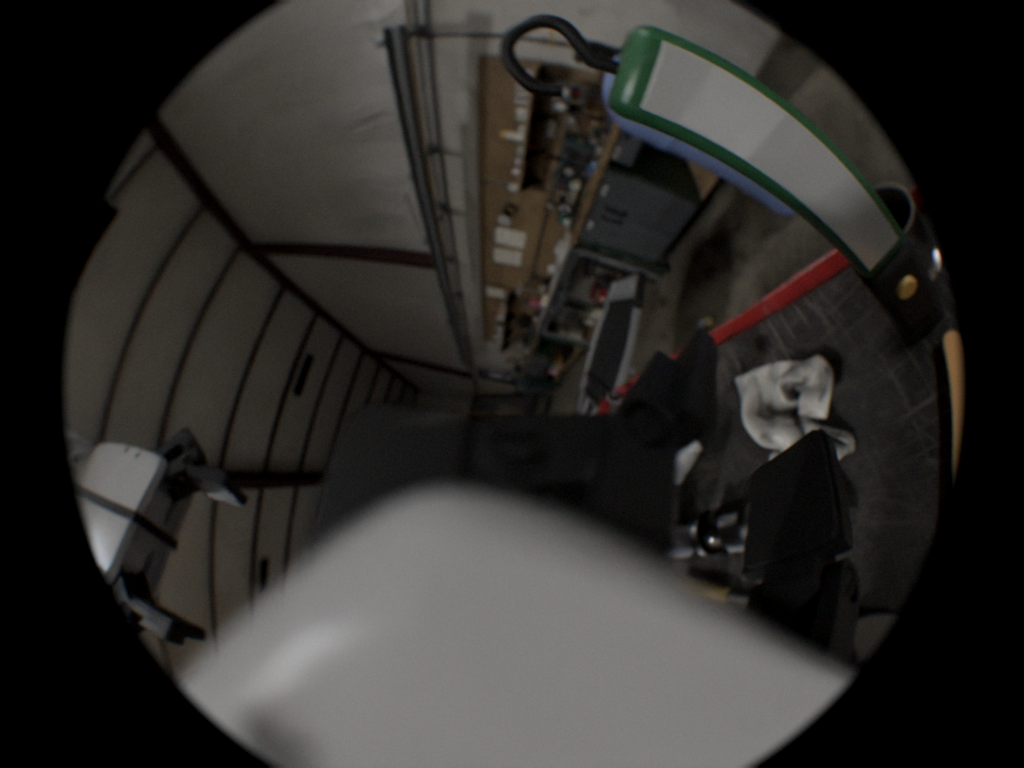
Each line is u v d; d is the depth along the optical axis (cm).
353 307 645.8
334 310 682.1
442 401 1605.4
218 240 306.9
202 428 359.6
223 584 358.1
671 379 5.8
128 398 179.2
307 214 318.0
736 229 118.2
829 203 5.2
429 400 1601.5
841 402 14.0
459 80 129.4
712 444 32.0
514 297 411.2
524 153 168.1
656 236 172.5
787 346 21.6
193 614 237.2
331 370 812.9
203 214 248.4
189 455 10.6
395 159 231.2
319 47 90.7
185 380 312.3
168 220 180.9
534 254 321.6
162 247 190.3
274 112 144.0
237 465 460.9
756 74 63.6
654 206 148.5
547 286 336.6
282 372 595.5
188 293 277.5
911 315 5.6
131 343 176.3
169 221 183.8
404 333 759.0
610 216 168.7
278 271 480.5
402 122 128.5
